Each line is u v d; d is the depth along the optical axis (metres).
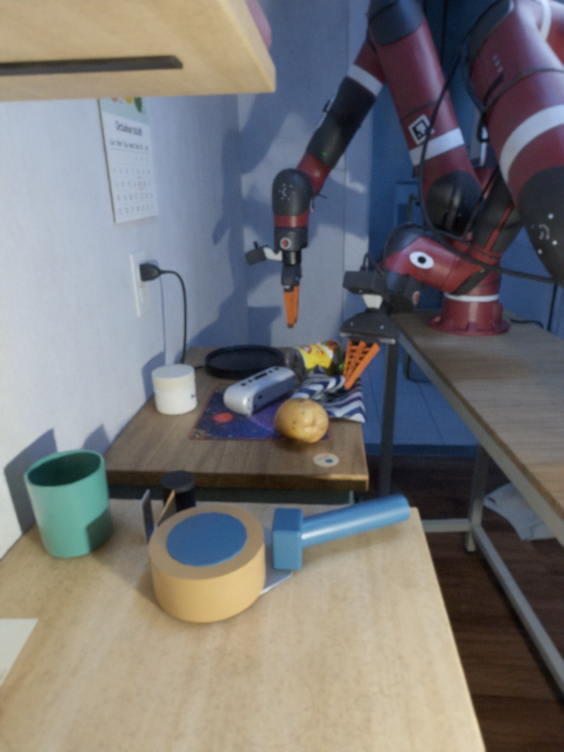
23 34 0.272
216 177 1.614
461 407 0.943
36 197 0.611
